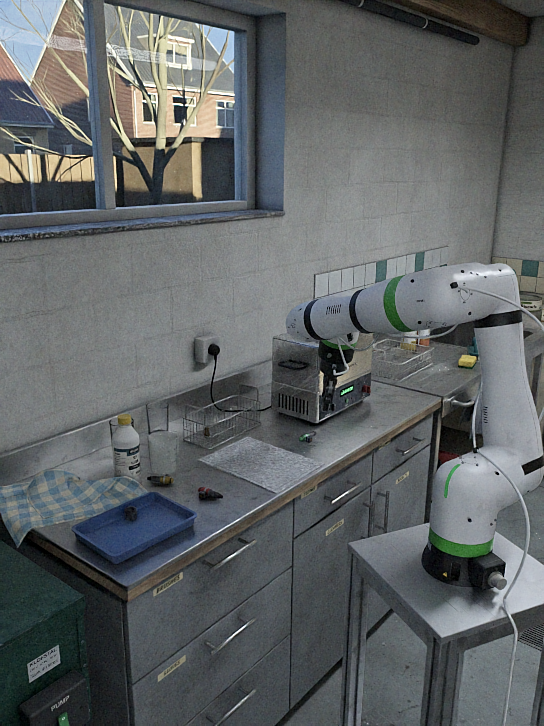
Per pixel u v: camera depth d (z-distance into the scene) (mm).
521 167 4044
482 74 3658
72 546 1522
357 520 2195
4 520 1647
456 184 3671
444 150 3478
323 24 2503
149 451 2018
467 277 1332
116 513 1632
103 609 1487
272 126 2476
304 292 2742
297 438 2120
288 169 2507
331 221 2795
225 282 2355
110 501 1708
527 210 4078
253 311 2508
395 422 2256
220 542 1603
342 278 2933
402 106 3063
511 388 1440
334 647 2244
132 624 1447
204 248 2241
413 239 3401
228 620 1728
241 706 1858
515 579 1297
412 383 2663
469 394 2720
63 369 1894
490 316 1432
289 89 2423
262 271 2504
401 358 3003
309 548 1983
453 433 3877
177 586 1541
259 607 1832
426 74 3178
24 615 1294
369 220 3031
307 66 2477
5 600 1337
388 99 2958
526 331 3487
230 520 1637
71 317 1881
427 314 1329
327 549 2072
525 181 4047
